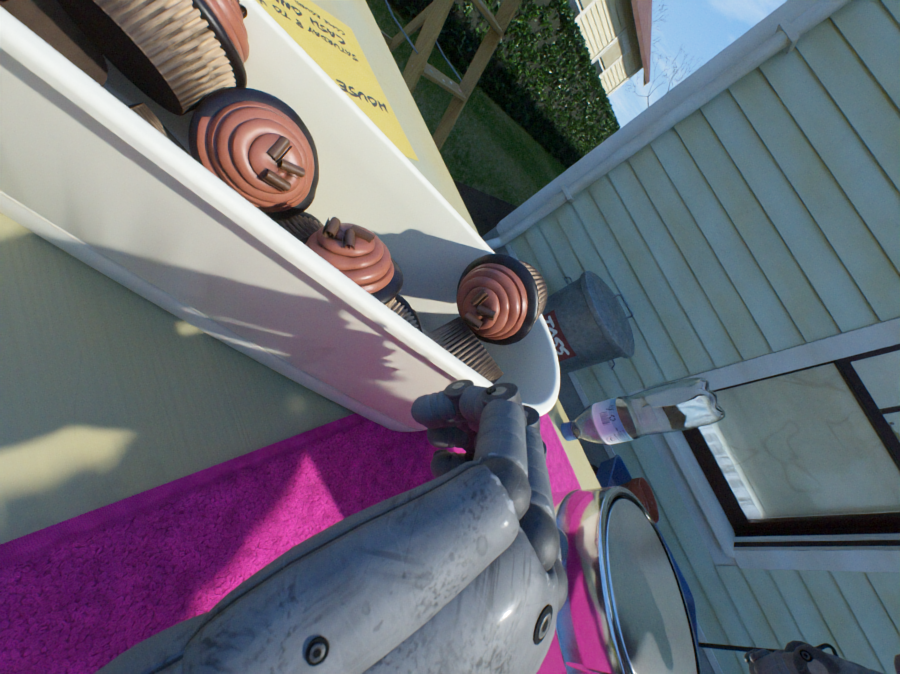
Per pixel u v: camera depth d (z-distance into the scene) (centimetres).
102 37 13.5
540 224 202.9
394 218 23.6
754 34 135.7
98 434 15.3
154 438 16.6
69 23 14.9
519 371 26.1
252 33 17.3
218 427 18.8
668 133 159.1
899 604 134.7
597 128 690.6
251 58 17.9
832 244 131.8
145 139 9.6
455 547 6.1
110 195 12.7
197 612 14.9
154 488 15.6
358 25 58.1
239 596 5.4
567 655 15.0
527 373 25.3
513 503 6.9
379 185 22.1
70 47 14.7
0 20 8.2
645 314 176.1
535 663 7.5
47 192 13.4
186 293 16.7
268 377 22.0
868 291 127.9
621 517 19.0
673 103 155.0
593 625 14.6
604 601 14.7
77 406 15.2
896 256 122.5
